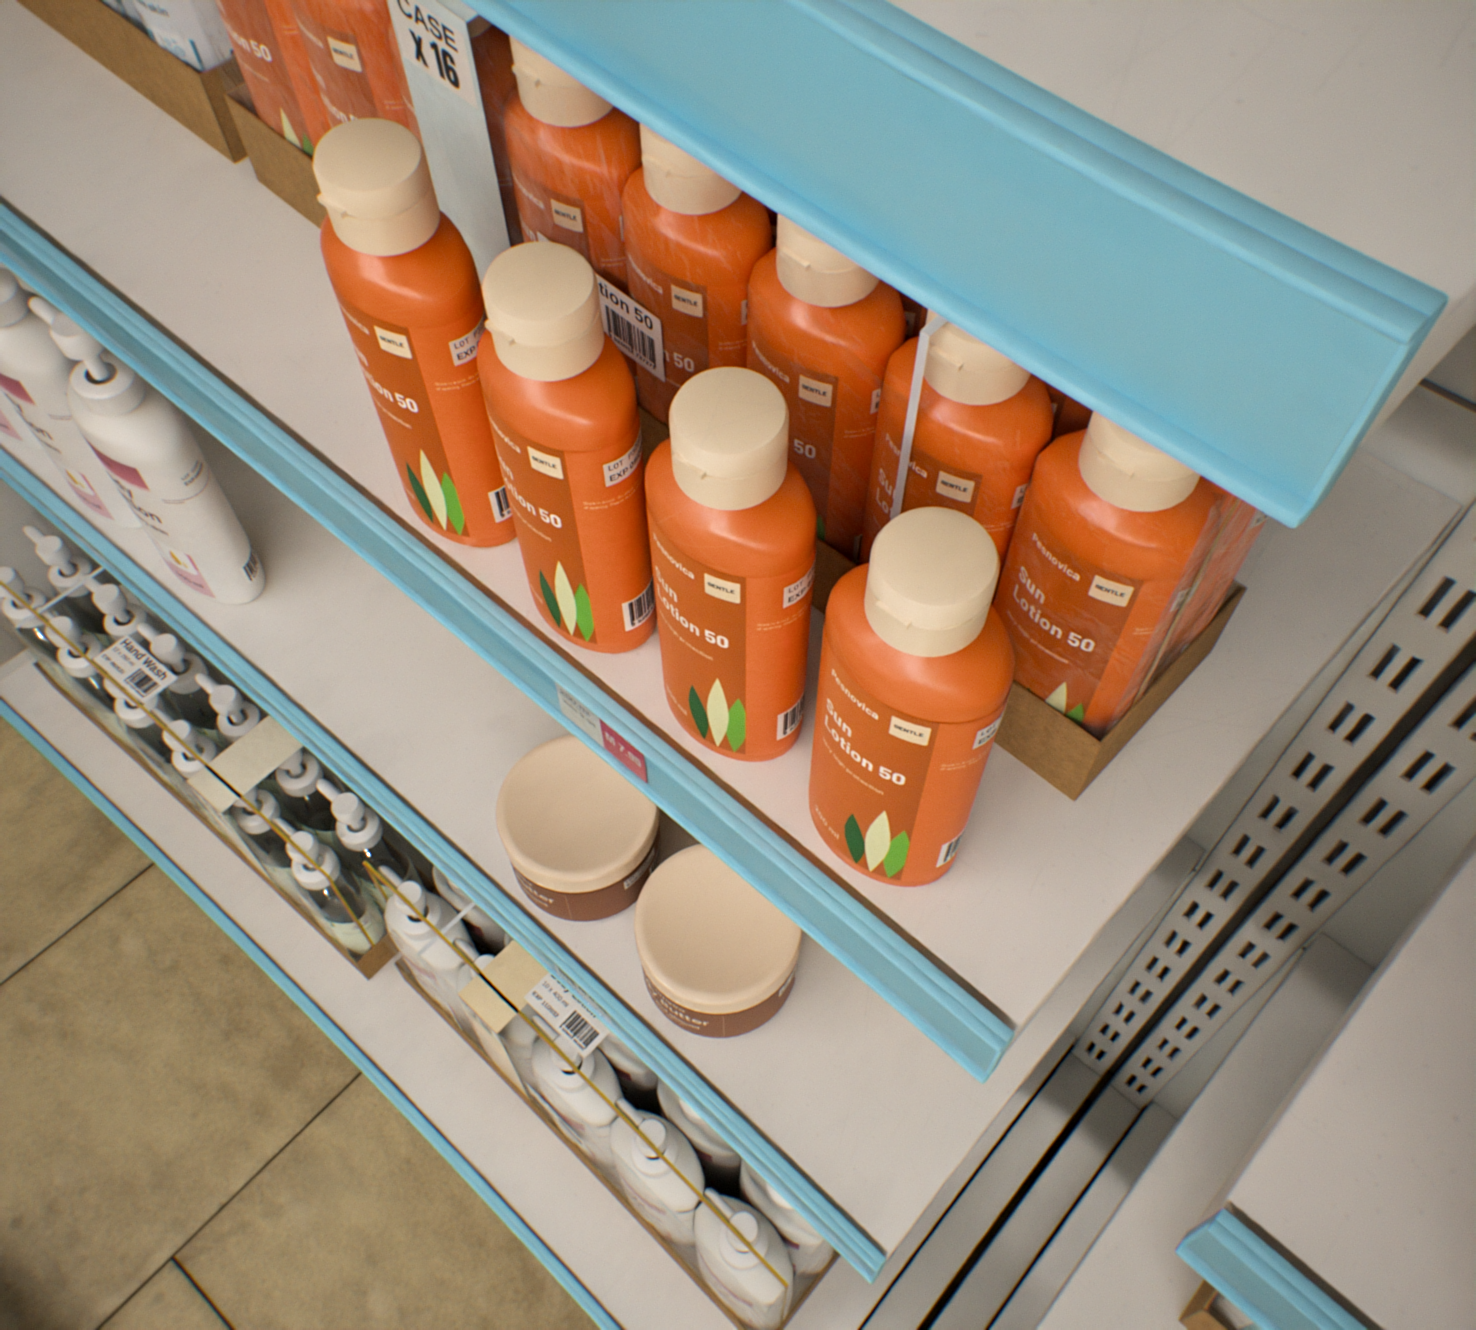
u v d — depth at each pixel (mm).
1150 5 215
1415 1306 415
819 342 426
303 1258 1228
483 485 513
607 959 805
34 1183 1262
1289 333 190
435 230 436
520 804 780
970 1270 1145
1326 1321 407
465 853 838
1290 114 203
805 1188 738
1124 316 208
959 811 427
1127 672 438
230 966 1355
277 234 631
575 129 463
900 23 205
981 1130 758
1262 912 835
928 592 341
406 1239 1233
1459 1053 450
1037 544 414
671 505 393
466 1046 1163
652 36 241
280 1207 1248
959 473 417
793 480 396
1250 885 824
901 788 411
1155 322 204
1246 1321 669
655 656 522
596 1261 1083
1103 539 389
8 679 1340
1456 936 468
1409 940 468
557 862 763
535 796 783
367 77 525
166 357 586
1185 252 193
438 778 863
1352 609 532
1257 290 189
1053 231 206
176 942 1367
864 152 223
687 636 441
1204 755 501
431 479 513
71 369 842
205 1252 1232
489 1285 1215
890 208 227
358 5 504
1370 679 644
